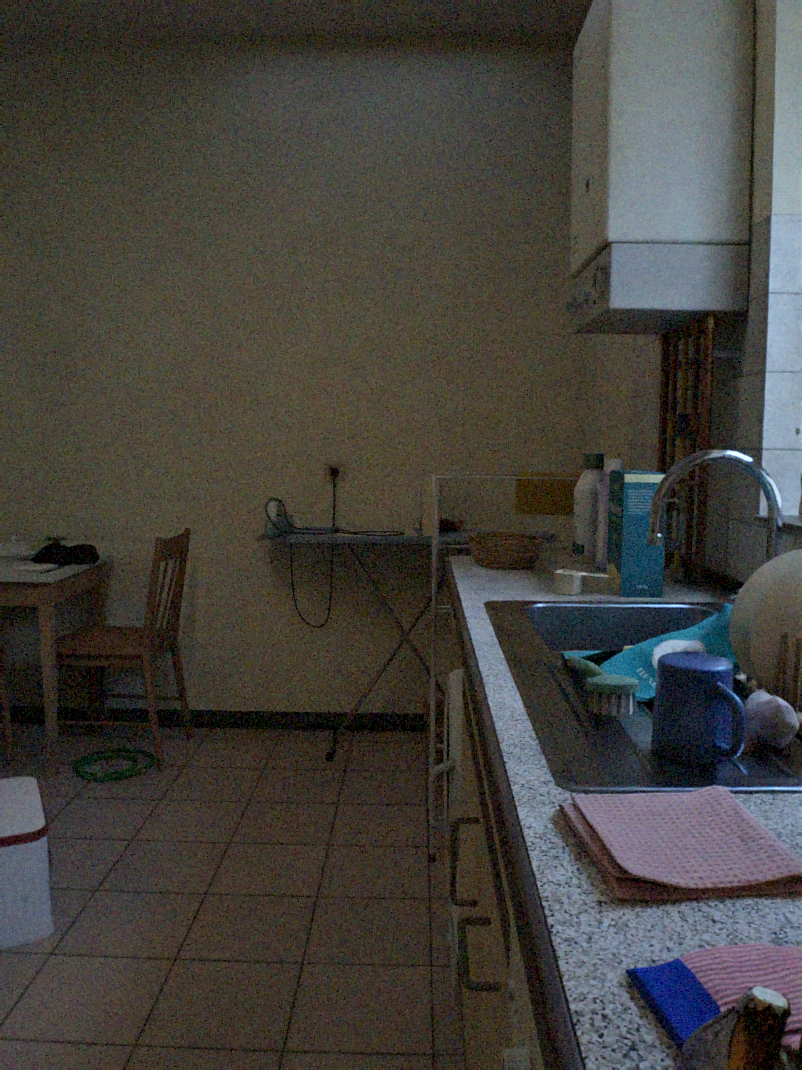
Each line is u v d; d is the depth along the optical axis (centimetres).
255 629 357.7
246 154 337.0
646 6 167.0
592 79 183.7
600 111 175.6
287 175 337.6
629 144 170.0
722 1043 36.8
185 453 350.3
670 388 214.8
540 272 340.1
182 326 344.8
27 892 201.7
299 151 336.5
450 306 342.2
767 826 69.1
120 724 312.5
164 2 304.4
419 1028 175.2
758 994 37.6
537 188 336.6
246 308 343.6
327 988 188.3
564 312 341.6
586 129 190.7
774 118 159.4
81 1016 176.7
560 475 263.1
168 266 342.3
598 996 47.6
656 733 86.7
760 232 167.0
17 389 348.6
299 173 337.5
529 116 333.6
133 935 207.5
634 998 47.3
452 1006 182.4
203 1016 177.9
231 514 352.7
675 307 173.6
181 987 187.6
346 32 328.9
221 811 279.7
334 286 342.1
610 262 173.0
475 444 347.9
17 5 303.9
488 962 105.4
